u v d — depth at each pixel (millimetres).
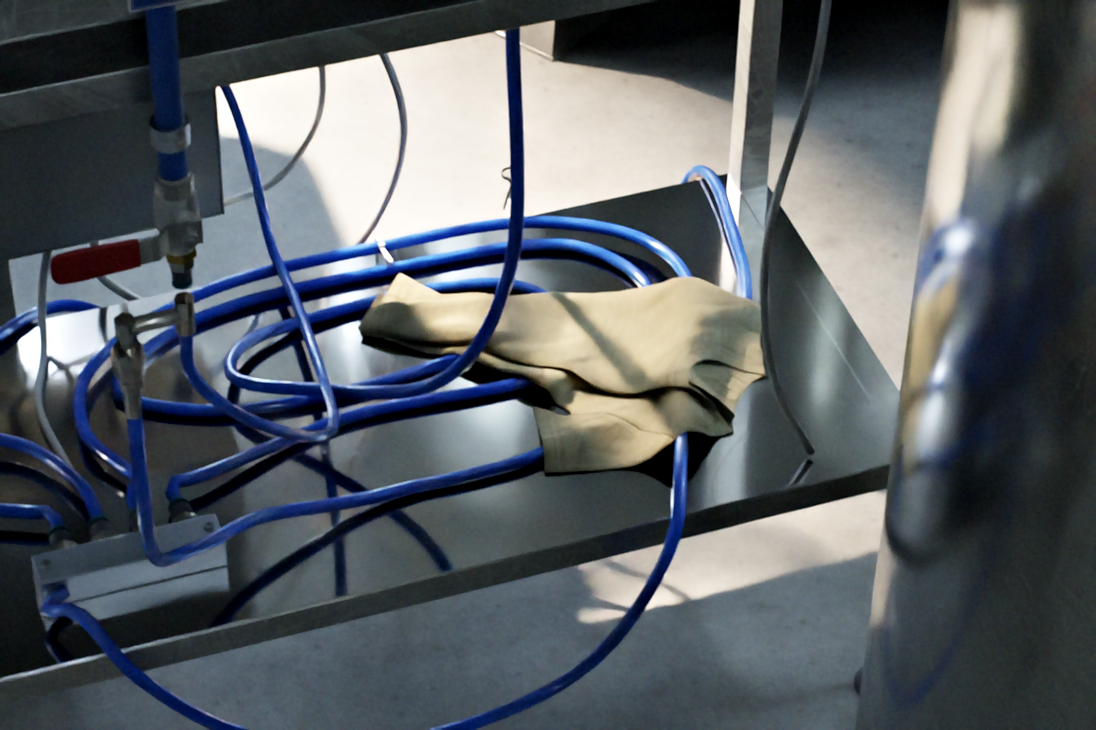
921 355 1704
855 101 3575
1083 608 1472
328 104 3555
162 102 2080
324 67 2873
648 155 3493
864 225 3407
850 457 2670
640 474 2651
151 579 2542
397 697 2880
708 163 3484
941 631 1682
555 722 2860
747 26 2821
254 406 2691
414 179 3455
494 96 3571
